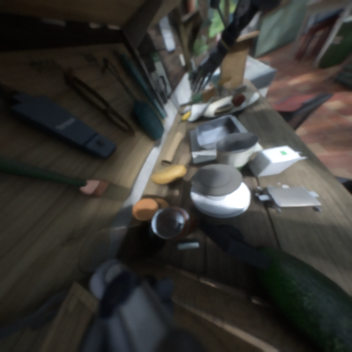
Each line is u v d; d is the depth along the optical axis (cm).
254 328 9.1
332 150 88.5
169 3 37.0
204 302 11.3
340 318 7.2
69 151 19.1
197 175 12.8
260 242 16.3
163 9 38.3
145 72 43.3
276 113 32.2
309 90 143.8
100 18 24.3
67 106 19.2
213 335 8.2
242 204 14.7
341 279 11.8
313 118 114.8
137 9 29.4
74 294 11.6
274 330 9.1
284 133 26.6
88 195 19.4
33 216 15.0
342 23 132.1
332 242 13.6
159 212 15.5
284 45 287.4
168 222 13.8
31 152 15.1
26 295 14.1
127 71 33.3
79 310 12.1
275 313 10.8
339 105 111.5
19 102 13.1
